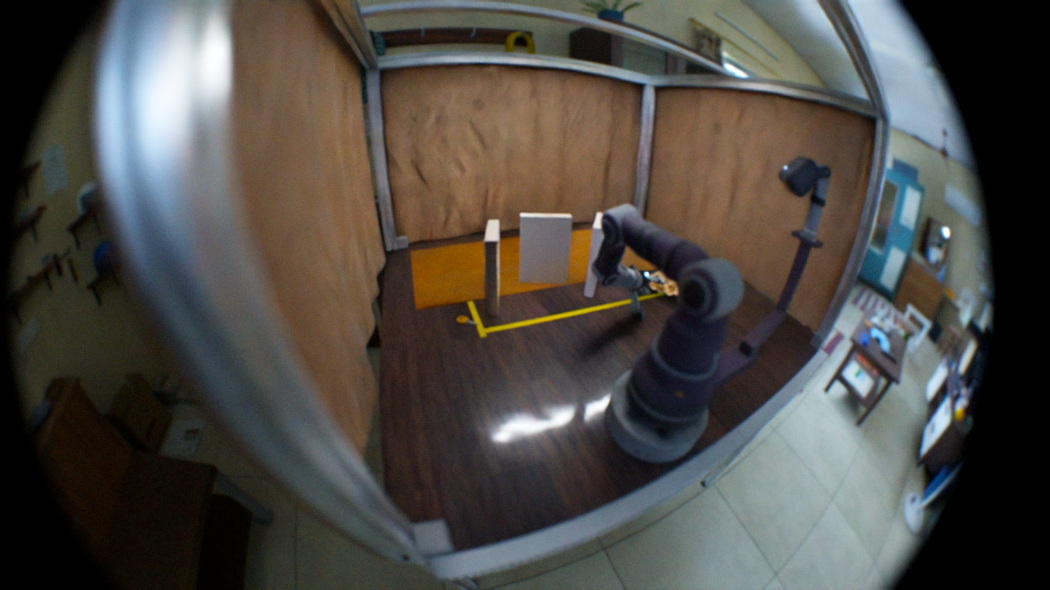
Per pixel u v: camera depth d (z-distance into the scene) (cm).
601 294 78.1
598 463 38.3
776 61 152.3
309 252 30.6
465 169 105.1
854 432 84.2
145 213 5.3
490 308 69.5
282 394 11.2
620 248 48.9
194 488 50.9
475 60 80.9
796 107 47.4
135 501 32.4
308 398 13.9
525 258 80.3
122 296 95.3
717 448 37.0
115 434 50.1
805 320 60.4
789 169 33.7
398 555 25.1
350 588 65.3
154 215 5.8
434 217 109.8
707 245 98.8
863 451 70.1
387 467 38.0
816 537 49.9
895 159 134.1
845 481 63.6
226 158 8.1
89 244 61.3
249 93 16.2
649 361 36.8
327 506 15.5
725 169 82.6
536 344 62.0
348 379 38.4
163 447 89.4
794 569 43.7
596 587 68.9
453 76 86.5
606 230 45.3
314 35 30.2
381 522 18.7
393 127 89.3
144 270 5.7
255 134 18.5
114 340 82.7
